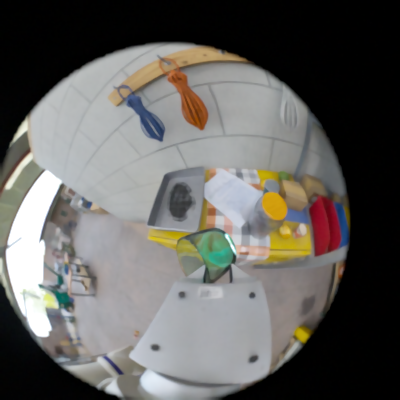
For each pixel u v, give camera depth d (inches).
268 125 5.75
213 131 12.06
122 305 60.76
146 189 35.59
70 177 33.41
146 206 50.00
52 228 185.38
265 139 8.43
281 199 6.40
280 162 10.10
